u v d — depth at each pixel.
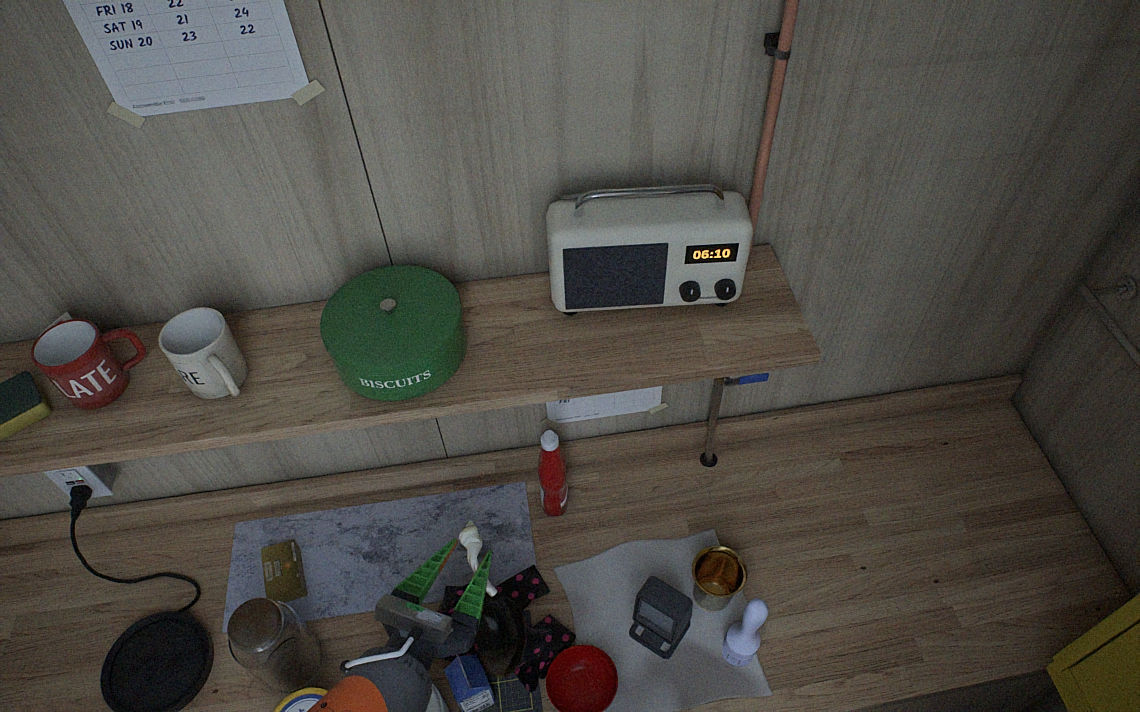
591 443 1.466
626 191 0.938
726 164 1.026
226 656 1.286
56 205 0.907
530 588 1.346
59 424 0.964
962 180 1.115
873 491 1.464
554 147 0.963
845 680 1.241
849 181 1.083
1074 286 1.358
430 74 0.861
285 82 0.838
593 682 1.234
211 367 0.940
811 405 1.511
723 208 0.966
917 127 1.027
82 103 0.817
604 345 1.030
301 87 0.845
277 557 1.356
